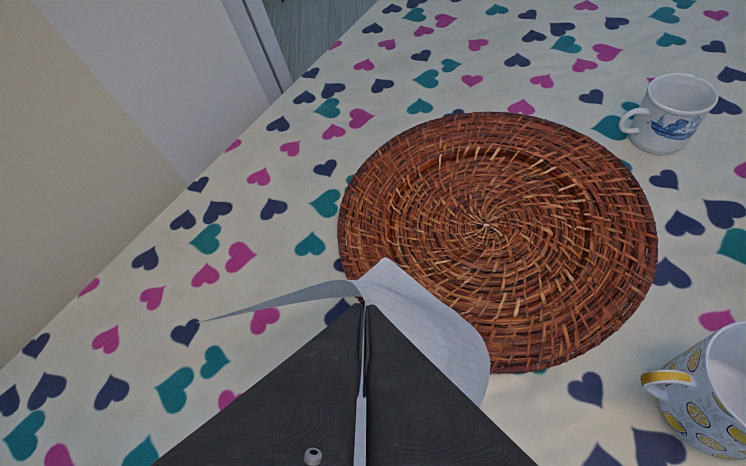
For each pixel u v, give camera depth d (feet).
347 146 1.792
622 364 1.147
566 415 1.100
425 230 1.475
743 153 1.463
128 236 2.074
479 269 1.355
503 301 1.282
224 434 0.247
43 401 1.355
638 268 1.232
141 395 1.314
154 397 1.304
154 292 1.526
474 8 2.225
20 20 1.408
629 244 1.281
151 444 1.225
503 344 1.177
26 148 1.565
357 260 1.403
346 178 1.690
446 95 1.875
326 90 2.031
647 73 1.754
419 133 1.693
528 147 1.572
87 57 1.618
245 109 2.392
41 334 1.501
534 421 1.104
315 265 1.482
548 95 1.774
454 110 1.813
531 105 1.756
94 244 1.940
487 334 1.208
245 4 2.254
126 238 2.069
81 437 1.270
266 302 0.757
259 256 1.542
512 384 1.163
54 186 1.699
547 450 1.063
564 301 1.223
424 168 1.633
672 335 1.169
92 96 1.687
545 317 1.203
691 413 0.934
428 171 1.626
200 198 1.756
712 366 1.096
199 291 1.497
